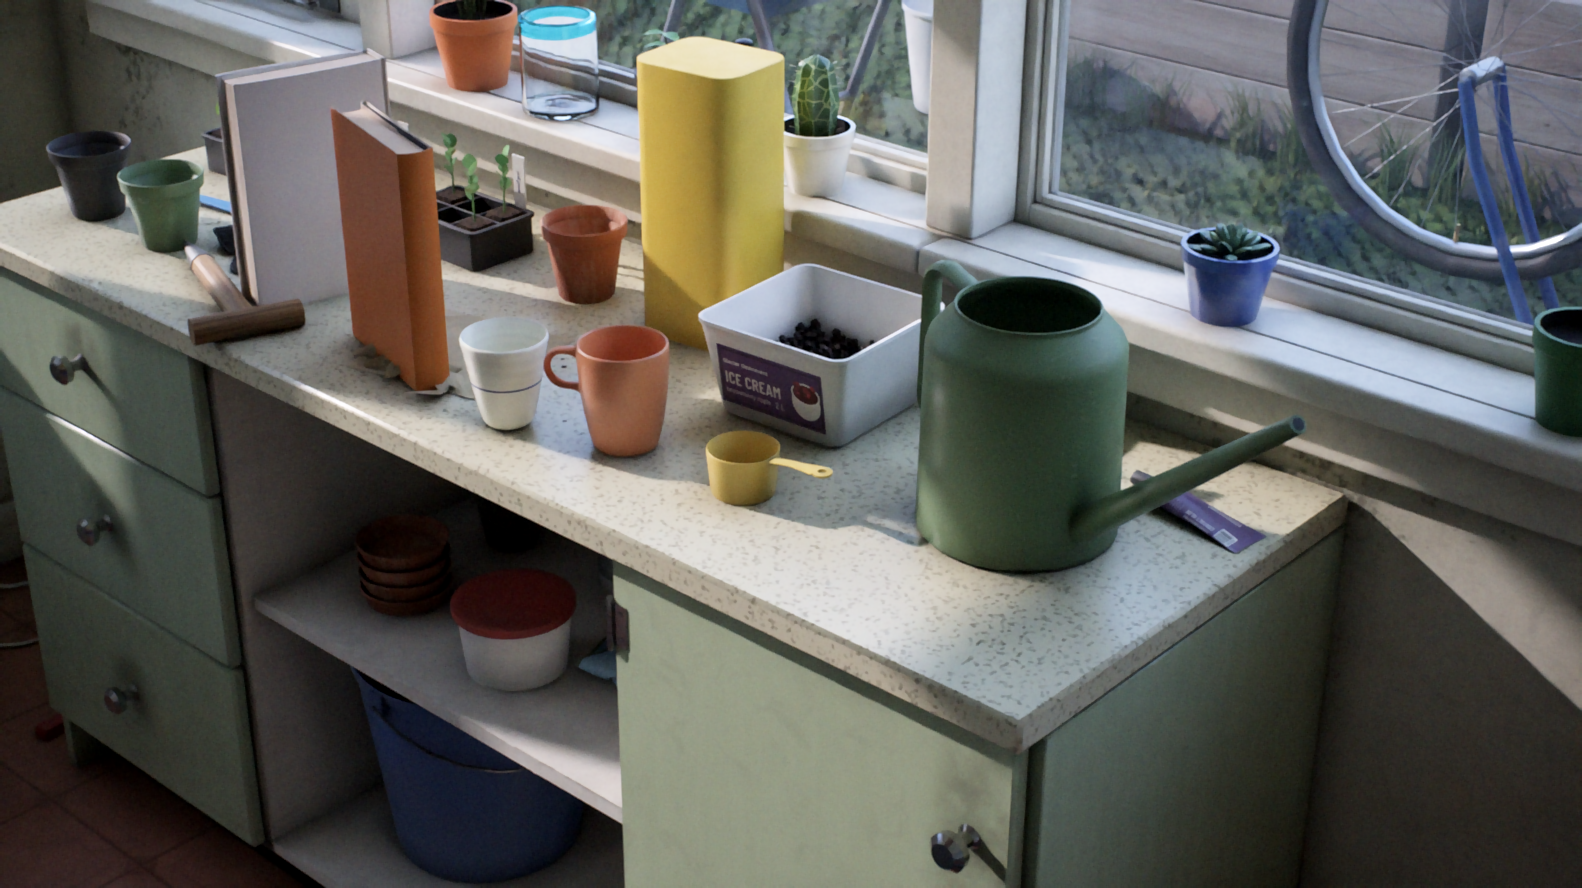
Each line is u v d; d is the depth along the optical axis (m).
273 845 2.498
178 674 2.472
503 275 2.305
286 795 2.488
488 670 2.181
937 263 1.812
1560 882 1.861
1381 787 1.955
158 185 2.390
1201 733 1.789
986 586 1.727
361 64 2.173
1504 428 1.712
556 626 2.166
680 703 1.845
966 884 1.674
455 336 2.160
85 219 2.442
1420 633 1.872
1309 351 1.843
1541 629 1.790
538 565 2.418
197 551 2.342
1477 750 1.872
